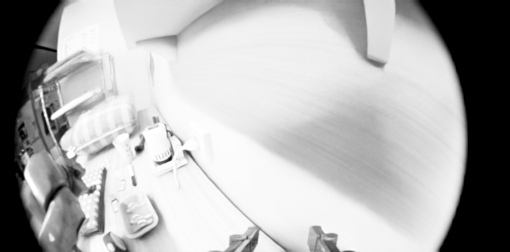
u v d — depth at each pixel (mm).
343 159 109
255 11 115
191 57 279
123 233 204
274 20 107
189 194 363
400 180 55
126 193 322
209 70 238
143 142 592
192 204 334
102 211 225
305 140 141
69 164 112
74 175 114
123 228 217
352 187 104
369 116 77
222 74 212
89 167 377
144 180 386
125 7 66
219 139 296
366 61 61
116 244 138
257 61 151
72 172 112
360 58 64
